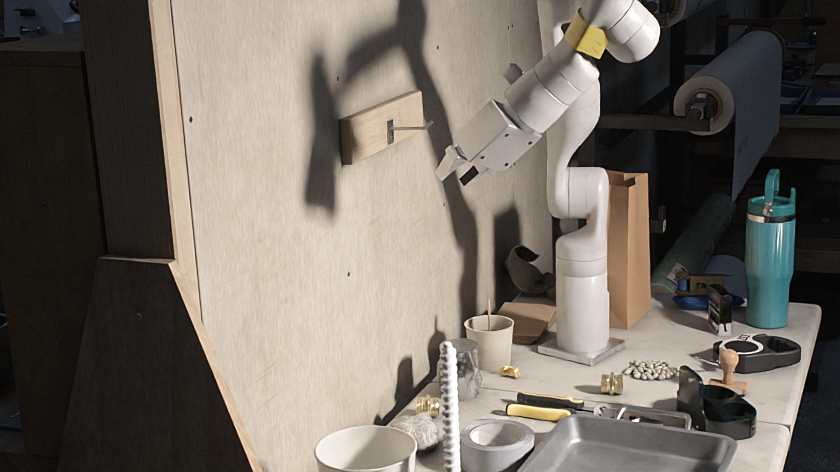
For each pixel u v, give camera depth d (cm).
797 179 478.8
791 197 219.8
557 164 201.4
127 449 148.2
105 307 143.4
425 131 208.4
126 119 137.0
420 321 212.2
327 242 175.8
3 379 181.3
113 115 137.6
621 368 209.4
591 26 148.4
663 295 246.9
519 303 240.1
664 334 224.9
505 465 170.2
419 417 182.1
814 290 458.5
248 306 155.8
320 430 177.9
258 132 155.1
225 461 142.8
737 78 277.6
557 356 215.2
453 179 222.8
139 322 142.1
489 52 236.7
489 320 210.8
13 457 158.6
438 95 212.9
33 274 148.7
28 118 142.3
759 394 196.4
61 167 142.5
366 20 183.1
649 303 238.0
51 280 147.8
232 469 142.7
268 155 157.9
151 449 146.7
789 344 208.9
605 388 197.4
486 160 158.7
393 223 198.1
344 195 180.1
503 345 209.6
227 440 141.8
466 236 231.5
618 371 208.1
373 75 186.8
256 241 156.5
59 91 139.5
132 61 134.6
